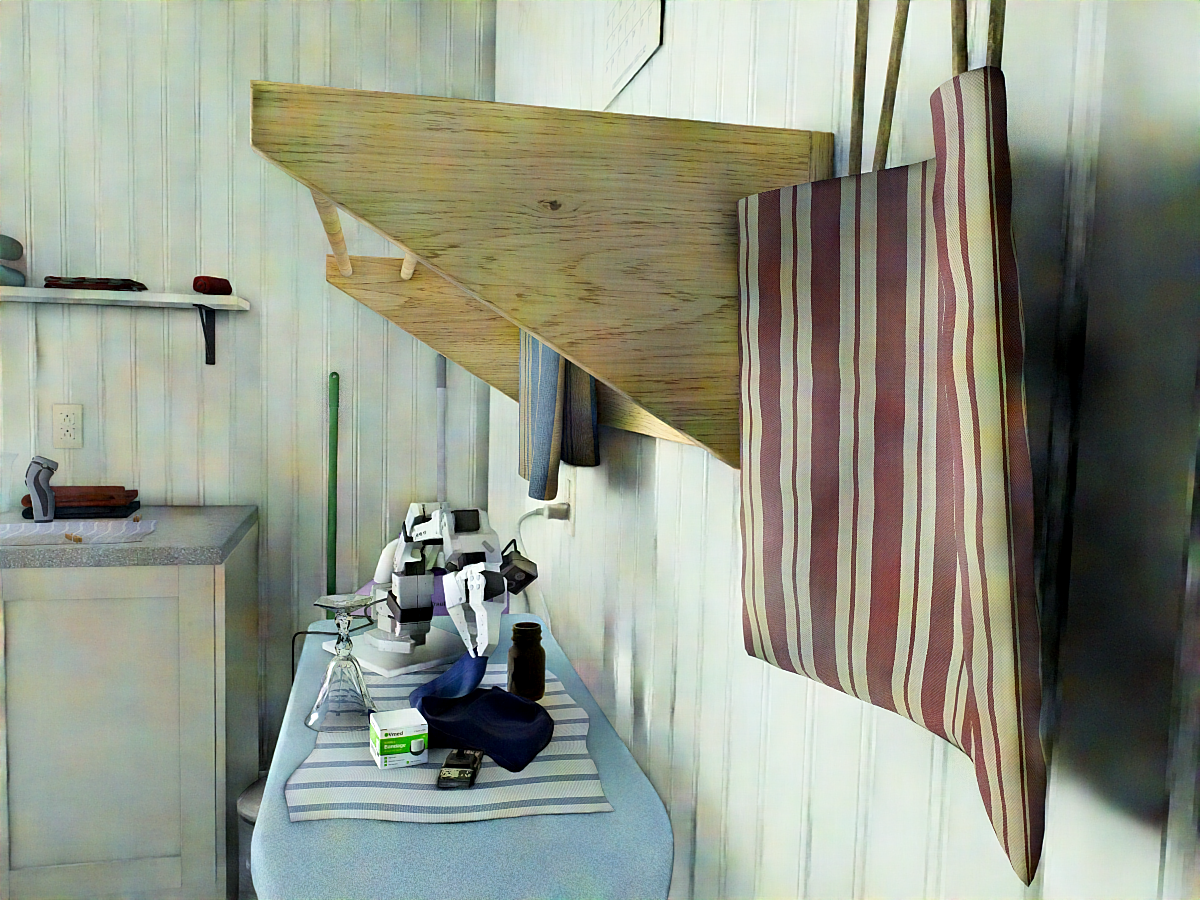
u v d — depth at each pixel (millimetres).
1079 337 432
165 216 2462
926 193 481
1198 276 370
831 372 532
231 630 2112
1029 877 343
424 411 2652
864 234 512
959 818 518
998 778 353
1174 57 382
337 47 2523
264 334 2540
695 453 951
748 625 616
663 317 643
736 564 841
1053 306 449
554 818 861
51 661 1957
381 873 759
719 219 646
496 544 1093
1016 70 476
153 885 2032
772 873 760
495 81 2613
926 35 555
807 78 709
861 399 520
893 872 583
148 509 2442
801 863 708
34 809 1973
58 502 2248
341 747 1007
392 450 2641
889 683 508
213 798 2045
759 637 605
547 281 623
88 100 2400
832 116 669
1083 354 429
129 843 2021
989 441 339
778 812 749
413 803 880
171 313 2484
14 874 1967
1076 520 433
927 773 548
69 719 1974
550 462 1113
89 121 2404
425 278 1463
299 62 2504
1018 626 338
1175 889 378
